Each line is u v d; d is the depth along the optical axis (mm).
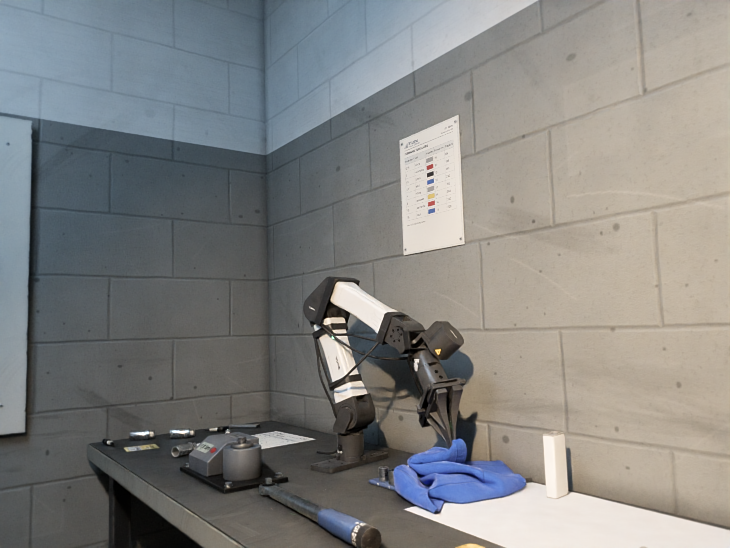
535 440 1189
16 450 1671
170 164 2006
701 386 935
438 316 1430
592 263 1097
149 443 1708
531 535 866
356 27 1755
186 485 1218
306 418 1923
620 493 1039
